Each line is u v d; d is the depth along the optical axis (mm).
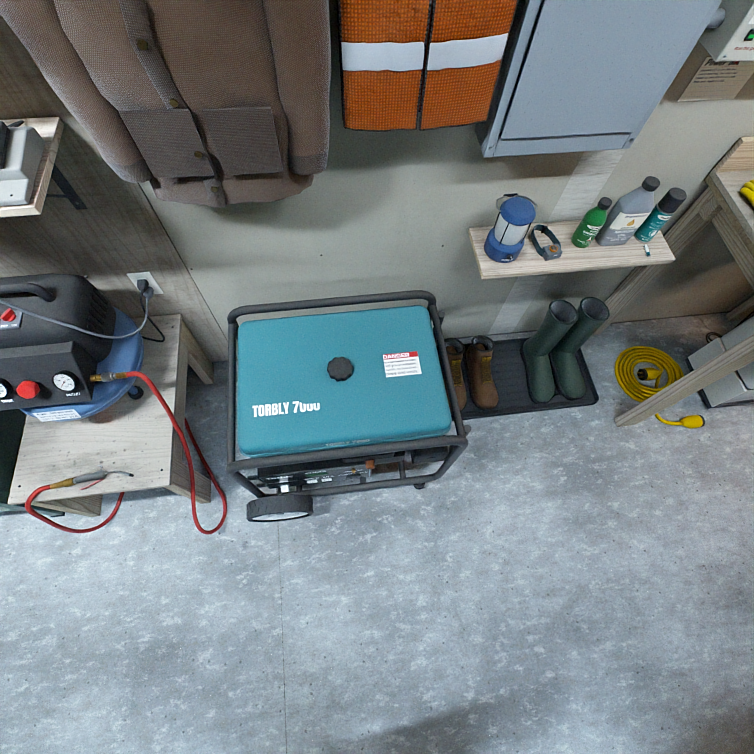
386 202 1219
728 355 1300
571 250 1326
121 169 878
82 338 1134
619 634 1539
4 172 770
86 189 1057
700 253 1642
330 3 777
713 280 1838
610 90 887
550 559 1639
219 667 1462
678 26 790
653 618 1564
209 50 678
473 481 1756
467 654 1500
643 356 2008
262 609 1540
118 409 1401
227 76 722
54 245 1204
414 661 1486
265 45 697
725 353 1309
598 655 1510
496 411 1882
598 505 1729
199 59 687
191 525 1652
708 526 1707
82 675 1441
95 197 1080
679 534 1691
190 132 797
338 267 1450
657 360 1994
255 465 1128
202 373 1802
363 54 755
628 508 1728
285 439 1165
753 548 1677
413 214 1274
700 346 2060
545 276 1651
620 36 793
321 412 1200
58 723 1385
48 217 1117
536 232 1352
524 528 1684
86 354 1168
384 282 1558
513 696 1452
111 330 1261
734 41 820
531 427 1861
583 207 1335
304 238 1306
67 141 943
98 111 766
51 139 862
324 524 1669
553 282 1696
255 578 1581
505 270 1285
